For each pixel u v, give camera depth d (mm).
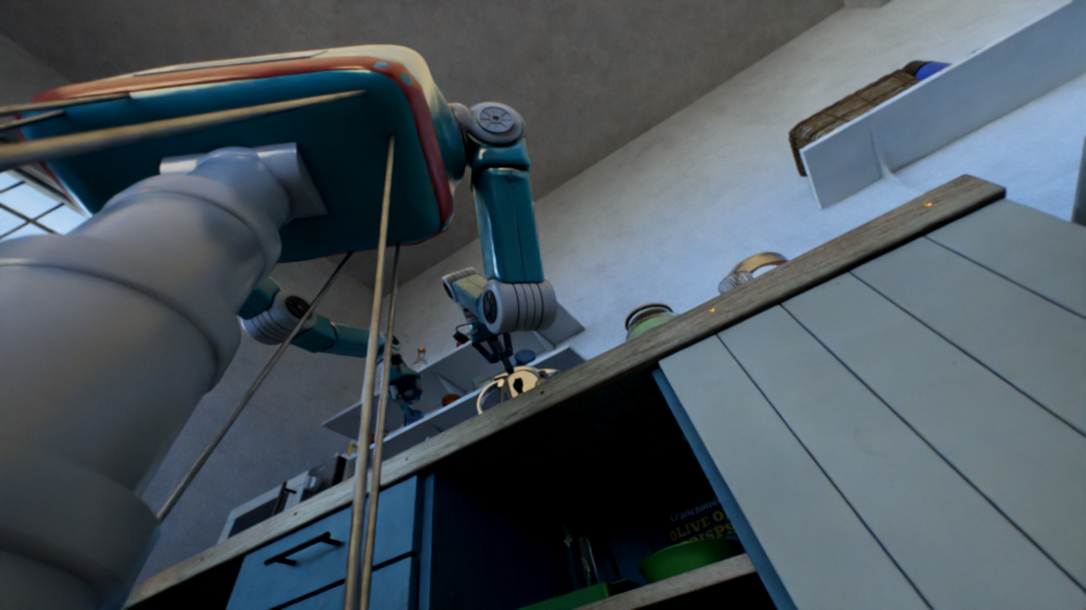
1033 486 360
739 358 583
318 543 802
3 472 160
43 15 1826
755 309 613
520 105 2297
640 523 1062
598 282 1806
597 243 2001
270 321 798
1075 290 431
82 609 179
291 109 300
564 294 1881
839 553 399
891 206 1282
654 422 817
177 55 1972
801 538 421
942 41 1627
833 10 2188
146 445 231
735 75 2335
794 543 421
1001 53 1156
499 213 659
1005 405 403
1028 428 385
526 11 2029
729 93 2244
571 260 2026
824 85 1847
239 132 477
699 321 647
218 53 1986
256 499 1329
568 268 1996
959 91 1211
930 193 577
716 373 587
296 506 901
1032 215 499
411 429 1488
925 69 1342
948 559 359
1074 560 324
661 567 604
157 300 265
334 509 832
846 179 1353
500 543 820
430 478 783
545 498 937
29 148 133
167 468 1388
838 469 441
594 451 834
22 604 155
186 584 968
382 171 525
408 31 2022
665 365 641
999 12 1563
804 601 390
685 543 599
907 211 578
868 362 492
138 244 295
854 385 484
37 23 1840
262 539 890
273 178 478
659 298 1553
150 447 235
